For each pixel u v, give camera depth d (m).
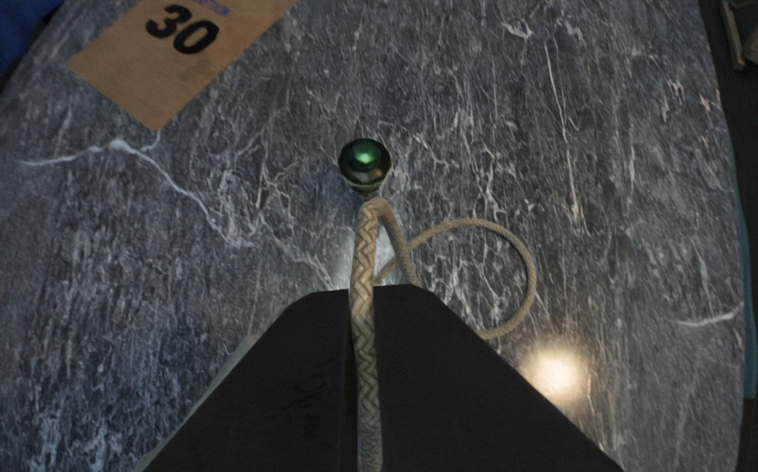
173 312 0.277
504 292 0.289
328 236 0.300
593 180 0.324
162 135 0.328
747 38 1.432
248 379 0.075
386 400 0.067
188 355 0.267
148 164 0.318
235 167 0.319
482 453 0.056
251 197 0.310
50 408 0.249
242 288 0.285
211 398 0.070
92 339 0.268
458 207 0.312
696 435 0.254
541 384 0.267
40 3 0.368
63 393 0.253
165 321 0.275
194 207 0.306
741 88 1.321
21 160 0.317
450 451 0.057
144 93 0.342
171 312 0.277
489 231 0.306
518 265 0.297
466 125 0.339
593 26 0.389
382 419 0.063
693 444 0.252
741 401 0.262
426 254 0.298
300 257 0.294
